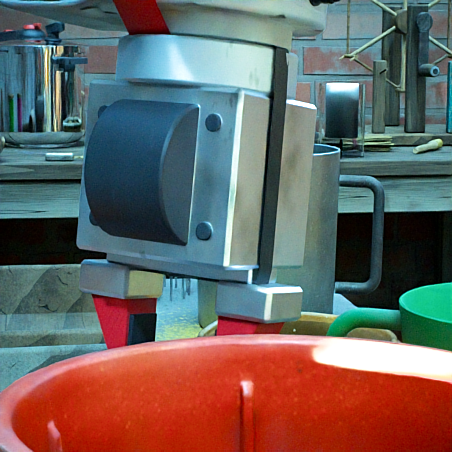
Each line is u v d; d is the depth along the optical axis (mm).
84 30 3456
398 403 410
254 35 465
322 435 419
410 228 3692
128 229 462
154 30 465
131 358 402
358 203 2937
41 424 366
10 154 2965
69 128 3112
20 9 506
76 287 1168
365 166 2917
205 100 457
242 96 451
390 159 2931
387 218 3676
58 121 3089
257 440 420
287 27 479
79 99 3136
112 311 502
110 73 3485
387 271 3697
